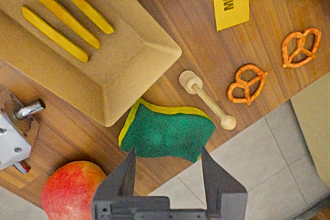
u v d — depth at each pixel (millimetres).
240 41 291
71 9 231
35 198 331
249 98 328
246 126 360
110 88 272
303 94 1054
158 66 246
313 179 1794
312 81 349
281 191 1769
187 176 1452
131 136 288
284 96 350
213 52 289
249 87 327
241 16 275
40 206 339
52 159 307
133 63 265
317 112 1046
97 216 192
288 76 334
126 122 300
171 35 267
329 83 832
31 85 257
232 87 313
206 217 175
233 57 299
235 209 193
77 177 270
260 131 1417
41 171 312
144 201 184
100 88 273
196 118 298
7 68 243
